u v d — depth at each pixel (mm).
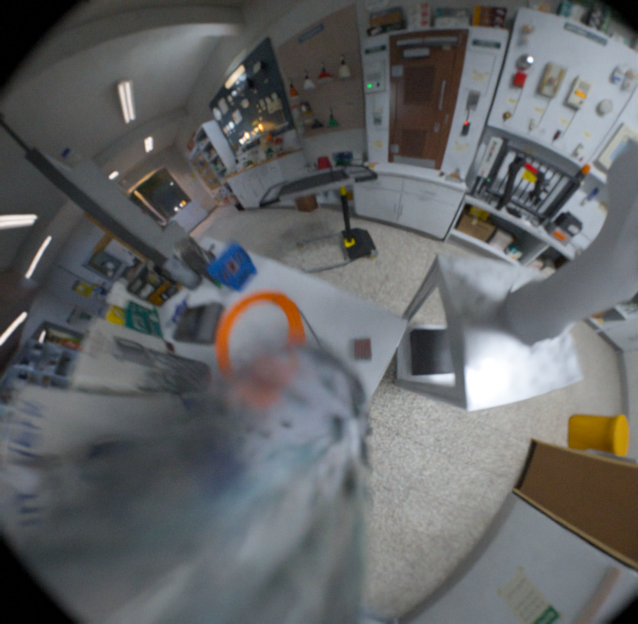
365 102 688
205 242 589
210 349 276
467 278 286
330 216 1780
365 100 669
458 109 401
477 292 266
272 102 777
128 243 598
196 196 3245
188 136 1357
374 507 486
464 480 456
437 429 658
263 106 852
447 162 816
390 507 471
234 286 312
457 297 270
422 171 913
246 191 2075
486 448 513
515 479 330
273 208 2326
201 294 376
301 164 1582
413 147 857
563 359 145
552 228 486
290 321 254
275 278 333
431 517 381
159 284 345
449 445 594
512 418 541
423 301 500
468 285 278
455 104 379
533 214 586
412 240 1359
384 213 1359
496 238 915
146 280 299
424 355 658
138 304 316
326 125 1021
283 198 667
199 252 282
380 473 596
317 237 1467
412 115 606
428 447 619
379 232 1476
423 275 1150
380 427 732
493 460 459
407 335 814
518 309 199
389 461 624
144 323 287
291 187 789
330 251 1434
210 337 262
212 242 555
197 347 285
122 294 271
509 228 953
